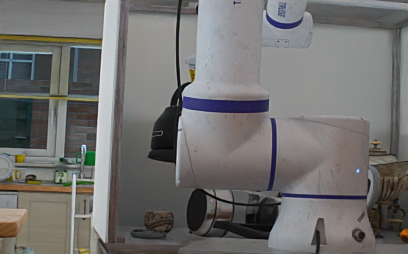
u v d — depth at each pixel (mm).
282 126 1537
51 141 5977
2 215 1949
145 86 2540
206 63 1515
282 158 1509
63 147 5967
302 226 1504
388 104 2668
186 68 2564
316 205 1506
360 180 1530
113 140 1916
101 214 2075
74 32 5917
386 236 2393
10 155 5970
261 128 1526
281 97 2609
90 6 5946
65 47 6010
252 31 1505
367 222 1540
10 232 1753
